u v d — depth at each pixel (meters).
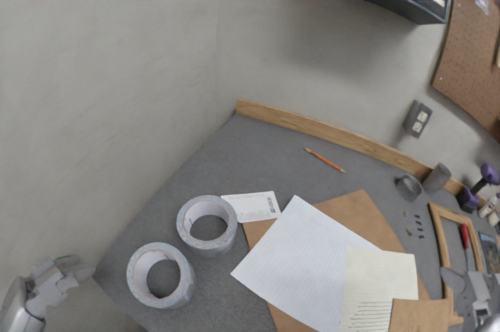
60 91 0.158
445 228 0.318
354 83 0.457
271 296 0.229
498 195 0.237
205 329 0.180
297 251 0.293
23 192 0.115
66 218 0.215
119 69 0.261
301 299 0.226
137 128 0.372
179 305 0.193
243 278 0.251
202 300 0.216
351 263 0.272
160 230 0.296
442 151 0.417
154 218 0.313
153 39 0.304
